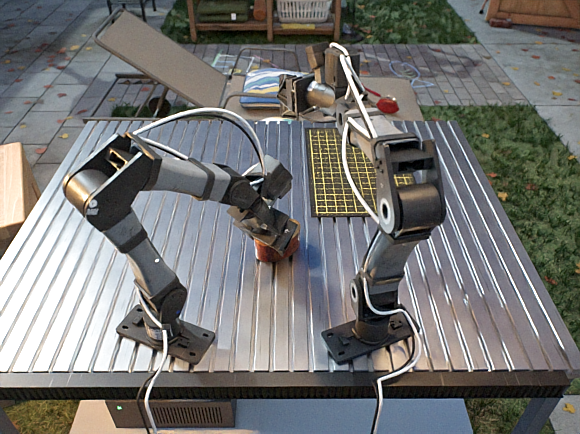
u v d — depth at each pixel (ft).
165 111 11.283
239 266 3.718
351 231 4.079
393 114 9.286
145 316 3.080
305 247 3.931
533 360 3.091
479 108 11.748
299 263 3.738
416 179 4.578
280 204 4.288
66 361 3.078
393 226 2.233
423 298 3.476
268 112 9.339
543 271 7.653
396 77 10.512
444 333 3.247
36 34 15.414
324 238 3.954
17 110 11.601
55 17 16.639
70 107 11.724
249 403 5.137
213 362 3.120
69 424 5.637
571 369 3.068
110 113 11.332
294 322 3.313
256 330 3.262
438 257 3.791
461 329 3.272
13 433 3.702
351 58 2.902
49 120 11.236
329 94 3.113
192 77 9.578
